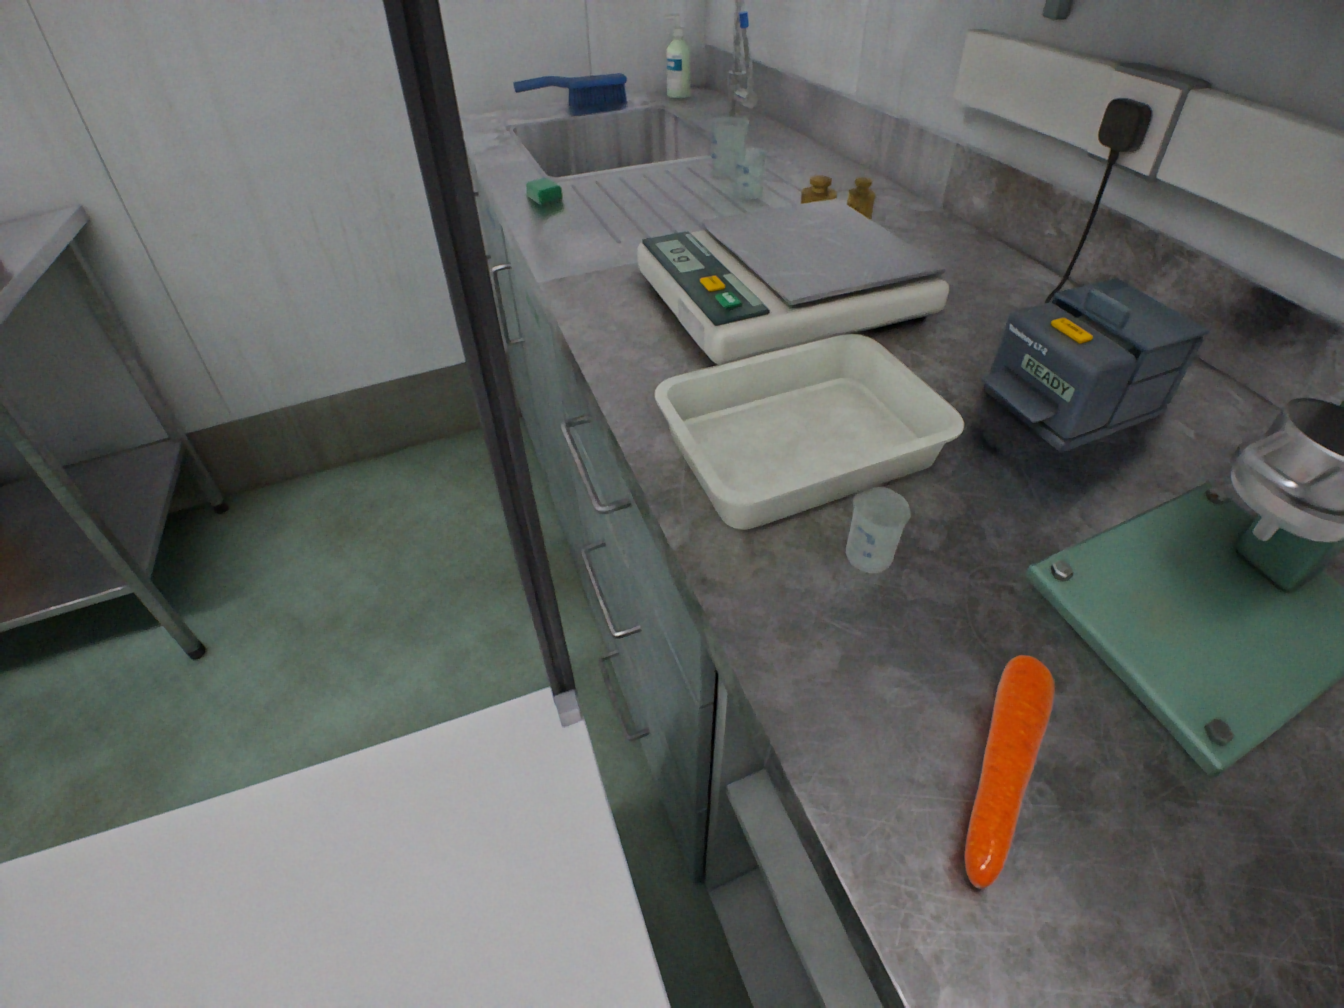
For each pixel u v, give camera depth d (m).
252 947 0.389
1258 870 0.316
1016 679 0.373
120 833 0.437
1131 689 0.396
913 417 0.579
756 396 0.618
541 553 0.404
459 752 0.490
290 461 1.884
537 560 0.407
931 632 0.436
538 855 0.435
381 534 1.752
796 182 1.095
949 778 0.363
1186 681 0.386
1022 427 0.598
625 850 1.168
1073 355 0.532
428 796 0.465
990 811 0.325
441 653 1.478
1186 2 0.607
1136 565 0.456
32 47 1.110
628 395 0.641
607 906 0.412
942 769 0.368
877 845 0.338
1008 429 0.596
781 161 1.182
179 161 1.335
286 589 1.614
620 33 1.544
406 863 0.430
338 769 0.478
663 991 0.377
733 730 0.654
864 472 0.513
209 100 1.293
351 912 0.407
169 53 1.214
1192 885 0.314
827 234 0.768
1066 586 0.444
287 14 1.261
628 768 1.282
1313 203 0.523
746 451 0.571
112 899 0.405
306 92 1.361
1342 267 0.546
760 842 0.693
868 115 1.112
